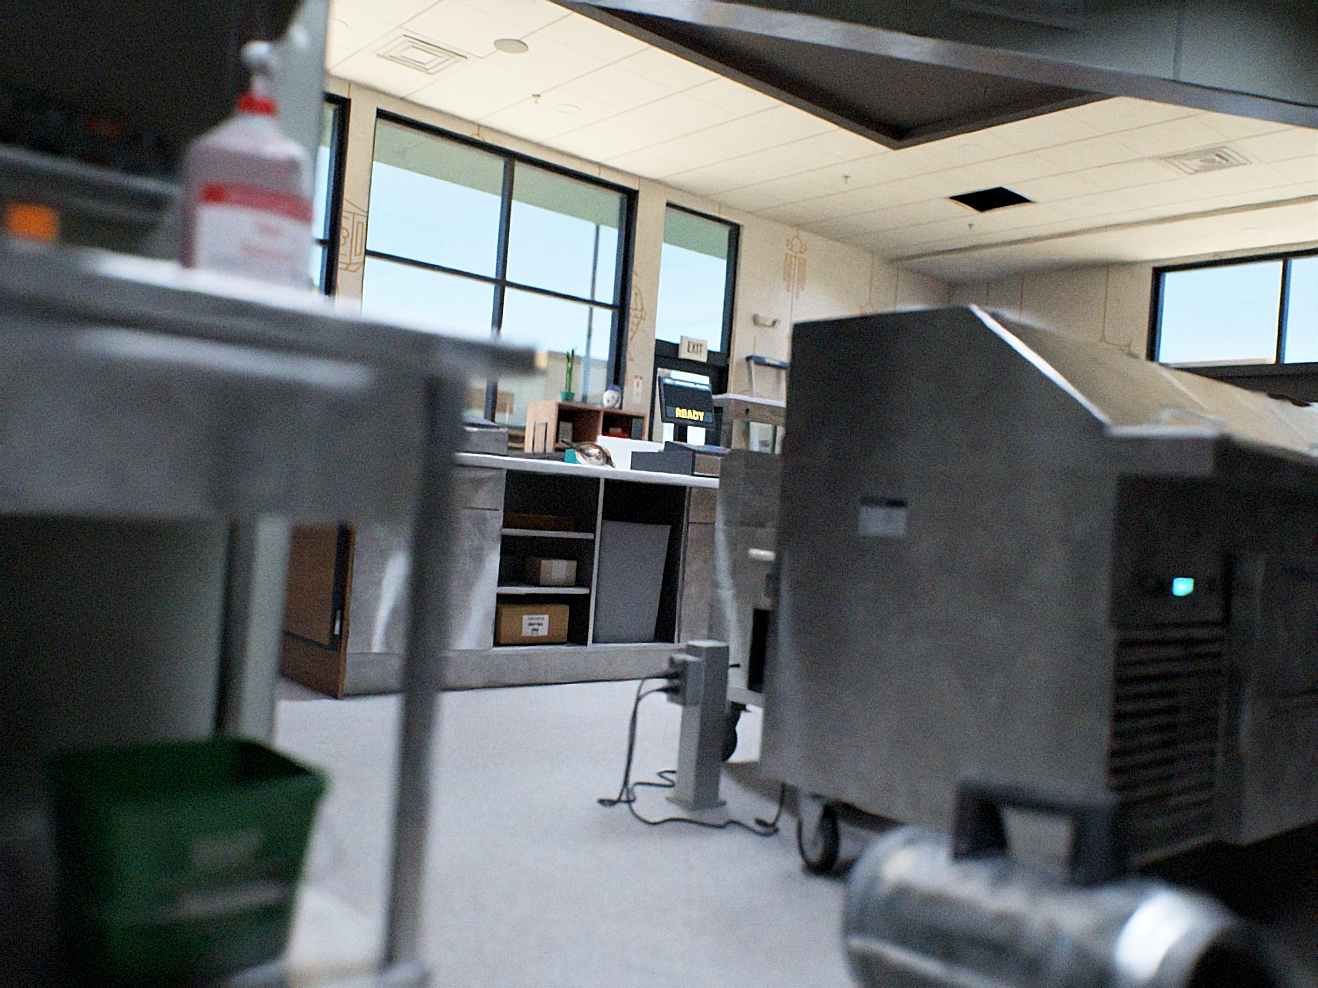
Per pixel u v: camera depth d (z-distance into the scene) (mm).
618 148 8926
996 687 1919
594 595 4361
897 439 2113
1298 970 1936
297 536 3931
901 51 3212
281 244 1287
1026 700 1873
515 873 2121
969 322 2009
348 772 2761
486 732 3342
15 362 821
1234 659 2051
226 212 1256
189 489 906
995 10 3160
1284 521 2231
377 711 3525
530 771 2912
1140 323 11019
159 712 1533
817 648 2237
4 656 1407
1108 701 1767
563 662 4333
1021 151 8264
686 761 2699
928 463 2054
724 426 5406
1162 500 1882
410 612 1095
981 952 1210
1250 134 7573
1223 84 3328
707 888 2120
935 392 2056
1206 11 3313
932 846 1396
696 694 2666
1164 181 8690
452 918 1874
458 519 3926
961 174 8910
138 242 1488
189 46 1519
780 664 2312
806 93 6563
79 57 1432
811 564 2264
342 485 992
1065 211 9703
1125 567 1808
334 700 3647
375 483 1012
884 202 9856
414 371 1033
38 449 833
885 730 2094
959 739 1969
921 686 2038
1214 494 2013
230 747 1239
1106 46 3243
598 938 1837
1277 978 1118
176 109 1512
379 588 3740
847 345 2227
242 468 933
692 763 2682
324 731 3188
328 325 952
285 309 927
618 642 4523
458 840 2293
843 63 6149
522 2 6405
